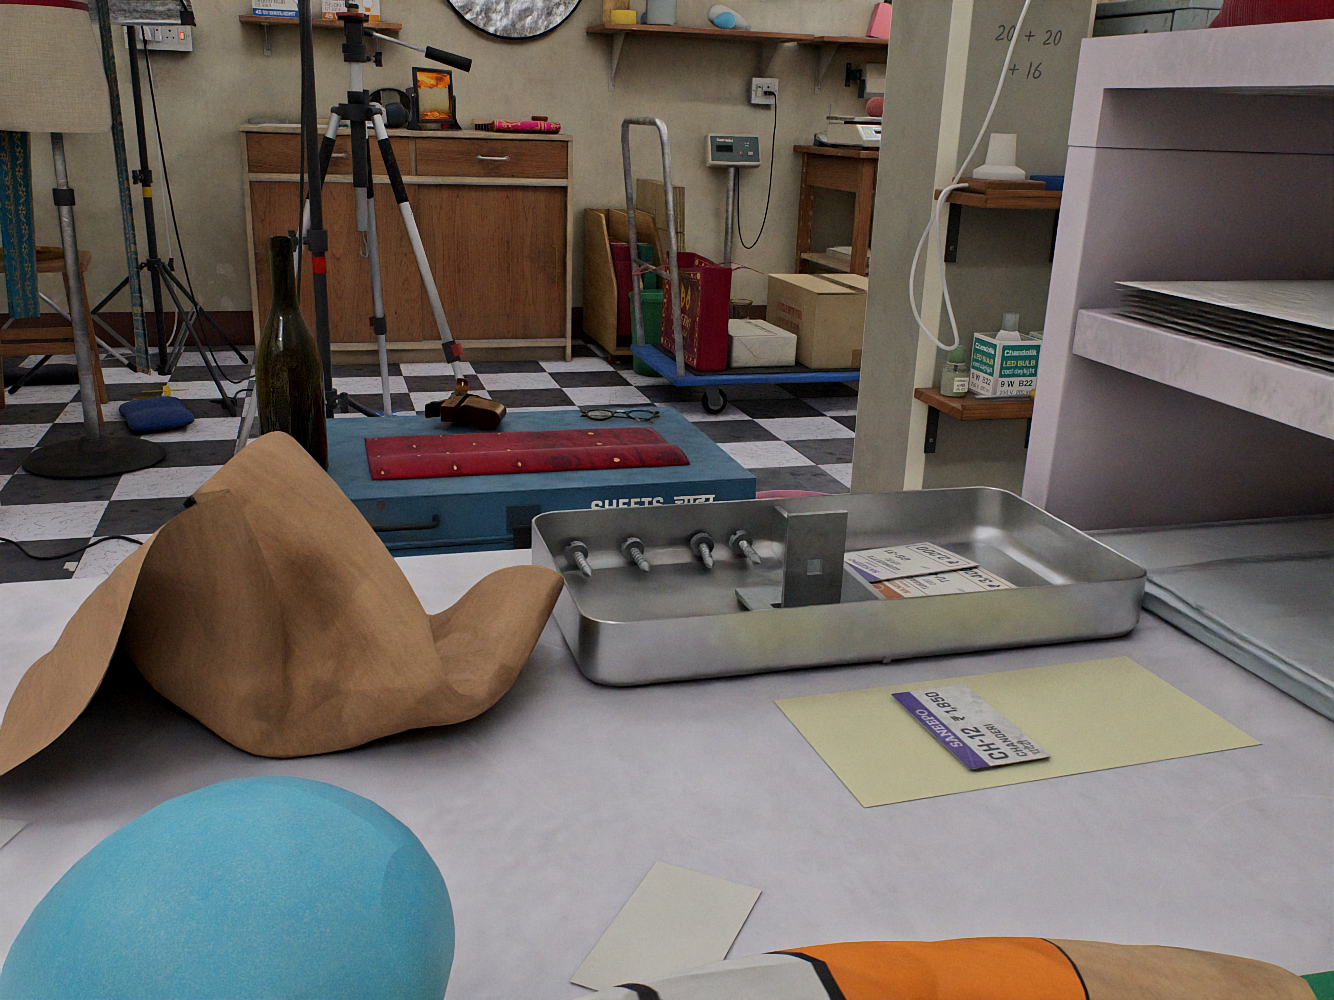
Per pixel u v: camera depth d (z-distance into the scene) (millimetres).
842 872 279
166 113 4163
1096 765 329
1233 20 404
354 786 307
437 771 315
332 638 326
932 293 1697
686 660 362
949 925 262
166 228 4211
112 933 174
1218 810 310
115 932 174
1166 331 422
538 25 4369
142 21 3099
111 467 2893
